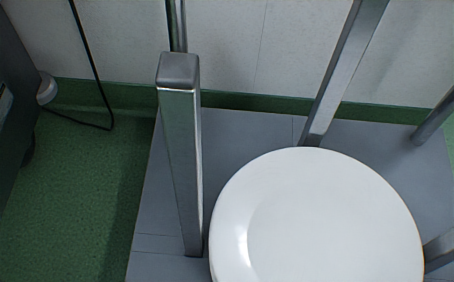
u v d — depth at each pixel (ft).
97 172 2.842
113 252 2.573
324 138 2.281
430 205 2.100
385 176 2.175
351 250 1.720
